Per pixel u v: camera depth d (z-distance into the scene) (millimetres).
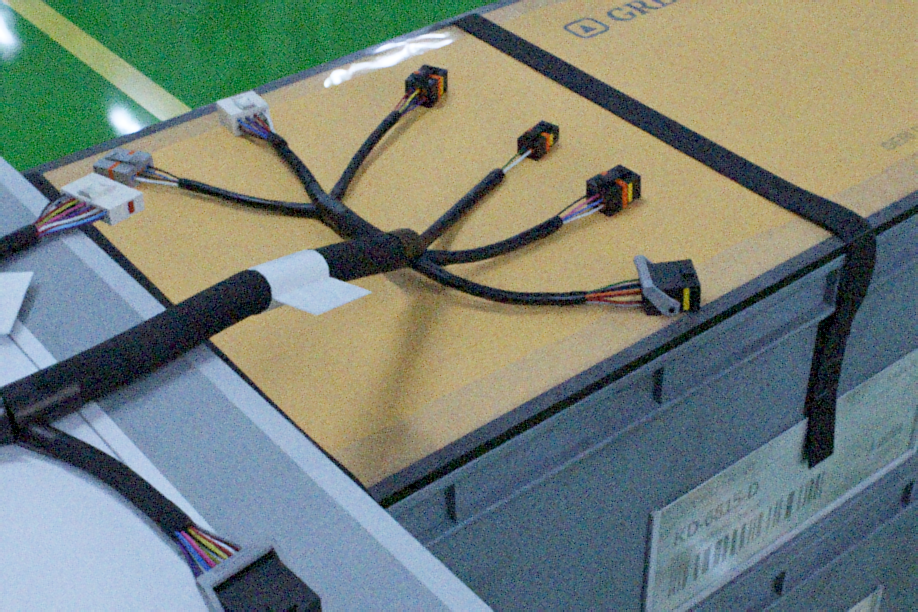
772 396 874
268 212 865
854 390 939
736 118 945
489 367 739
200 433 559
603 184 843
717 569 939
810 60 1009
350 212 829
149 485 515
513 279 802
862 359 928
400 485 669
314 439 697
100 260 658
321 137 937
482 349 751
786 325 838
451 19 1077
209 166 910
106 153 927
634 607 894
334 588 492
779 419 895
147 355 576
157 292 797
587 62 1015
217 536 494
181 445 554
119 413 570
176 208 871
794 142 917
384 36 2894
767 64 1006
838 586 1092
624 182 848
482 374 734
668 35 1047
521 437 708
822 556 1044
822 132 927
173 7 3031
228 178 898
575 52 1028
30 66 2822
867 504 1027
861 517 1055
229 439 556
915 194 863
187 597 489
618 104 961
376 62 1023
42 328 617
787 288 804
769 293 794
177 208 871
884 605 1177
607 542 832
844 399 936
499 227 845
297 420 709
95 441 556
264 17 2980
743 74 995
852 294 848
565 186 881
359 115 960
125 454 549
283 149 899
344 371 739
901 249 887
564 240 832
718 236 832
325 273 659
